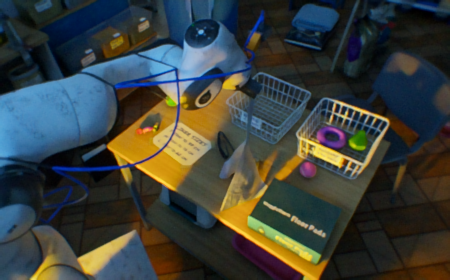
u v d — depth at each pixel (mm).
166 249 1949
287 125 1494
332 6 3838
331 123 1488
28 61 1916
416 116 1746
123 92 2676
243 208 1218
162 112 1595
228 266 1692
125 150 1441
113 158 2446
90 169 513
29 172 468
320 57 3174
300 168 1279
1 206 433
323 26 3120
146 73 701
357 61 2777
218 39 609
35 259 608
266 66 3122
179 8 2481
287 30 3537
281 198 1146
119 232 2038
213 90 668
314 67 3072
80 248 1981
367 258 1857
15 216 447
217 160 1377
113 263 1091
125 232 2036
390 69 1865
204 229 1818
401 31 3404
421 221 1991
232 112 1570
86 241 2009
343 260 1856
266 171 1326
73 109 493
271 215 1103
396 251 1876
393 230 1961
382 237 1935
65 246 751
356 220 2015
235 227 1170
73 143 516
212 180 1309
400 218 2010
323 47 3214
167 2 2520
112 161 2298
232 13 2630
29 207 463
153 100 2871
